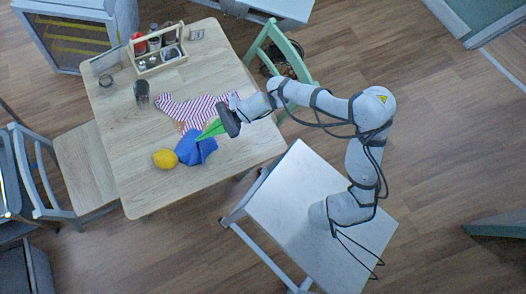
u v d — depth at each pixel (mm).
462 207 2236
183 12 2849
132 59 1749
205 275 2036
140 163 1590
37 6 1843
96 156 1887
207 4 2793
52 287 1948
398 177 2300
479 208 2240
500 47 2749
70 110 2461
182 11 2853
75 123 2420
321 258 1471
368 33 2786
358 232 1517
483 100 2552
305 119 2461
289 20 2143
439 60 2689
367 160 1139
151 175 1568
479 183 2302
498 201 2264
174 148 1623
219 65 1818
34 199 1438
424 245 2136
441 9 2809
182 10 2858
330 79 2602
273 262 2072
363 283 1439
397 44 2746
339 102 1112
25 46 2684
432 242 2145
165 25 1715
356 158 1155
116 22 1939
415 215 2204
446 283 2067
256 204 1557
